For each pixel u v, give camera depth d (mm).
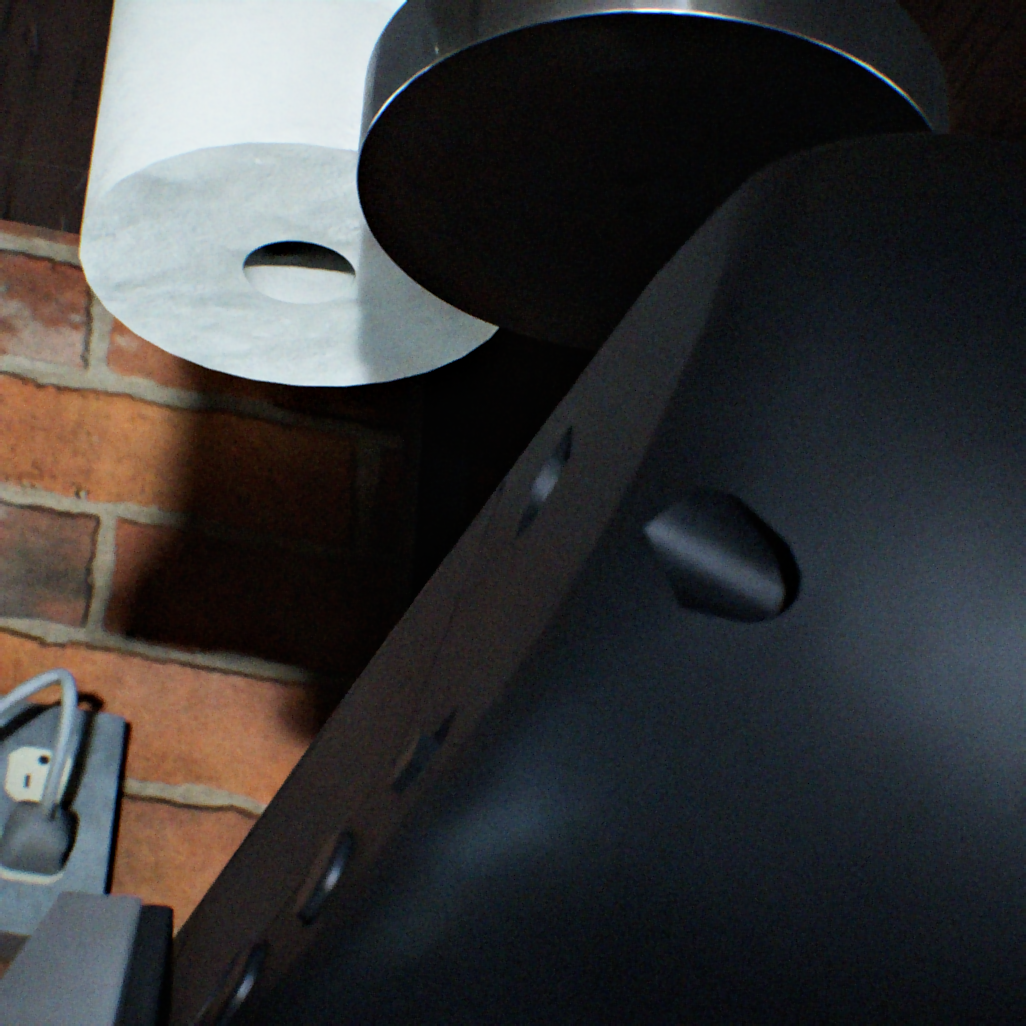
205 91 317
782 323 126
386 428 1511
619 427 138
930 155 136
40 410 1453
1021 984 118
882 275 126
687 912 123
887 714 118
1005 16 374
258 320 345
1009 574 118
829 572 119
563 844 127
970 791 117
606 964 127
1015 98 390
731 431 124
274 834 187
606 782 124
